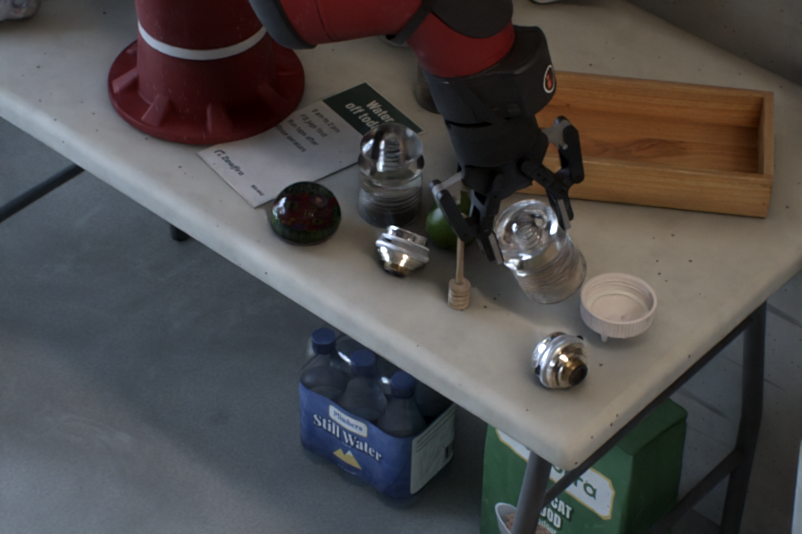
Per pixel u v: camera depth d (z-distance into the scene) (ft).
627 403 6.273
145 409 9.571
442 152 7.124
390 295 6.577
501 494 8.586
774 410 8.520
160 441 9.423
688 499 8.140
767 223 6.886
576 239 6.801
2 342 9.877
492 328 6.475
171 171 7.011
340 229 6.809
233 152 7.082
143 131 7.144
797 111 7.347
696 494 8.165
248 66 7.113
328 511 9.135
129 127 7.184
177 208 6.904
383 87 7.391
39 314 10.028
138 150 7.090
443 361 6.365
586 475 8.050
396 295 6.577
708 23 7.707
